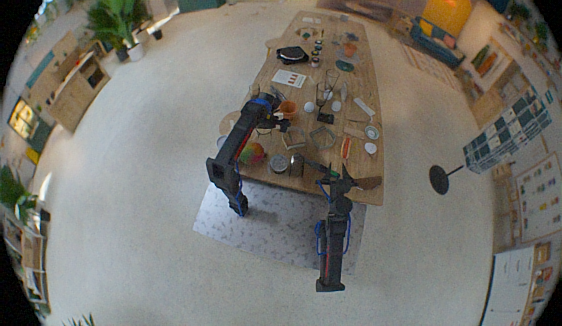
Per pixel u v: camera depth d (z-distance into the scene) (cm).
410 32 315.4
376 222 156.2
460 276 125.2
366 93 119.3
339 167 93.8
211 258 136.0
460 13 206.8
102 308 84.0
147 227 139.9
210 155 176.1
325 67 128.6
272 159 87.5
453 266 132.2
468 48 246.6
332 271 56.1
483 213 159.2
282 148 96.6
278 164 86.6
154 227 141.0
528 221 88.8
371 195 88.2
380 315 116.8
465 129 223.4
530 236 75.0
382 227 154.2
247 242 82.5
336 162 94.9
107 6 128.1
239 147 53.7
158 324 97.7
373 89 122.2
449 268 131.8
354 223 88.6
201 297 119.4
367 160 96.4
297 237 84.9
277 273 135.1
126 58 266.4
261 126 79.9
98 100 213.5
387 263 139.5
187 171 167.5
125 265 118.5
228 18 324.4
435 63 312.0
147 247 131.6
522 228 98.5
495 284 95.0
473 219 156.0
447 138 207.9
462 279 122.9
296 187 88.5
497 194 172.8
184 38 285.5
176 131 186.4
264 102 63.8
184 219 148.0
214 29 297.3
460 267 130.3
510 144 67.5
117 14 149.8
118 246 125.5
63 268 83.6
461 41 266.9
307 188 88.3
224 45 264.3
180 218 147.9
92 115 197.6
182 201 154.8
